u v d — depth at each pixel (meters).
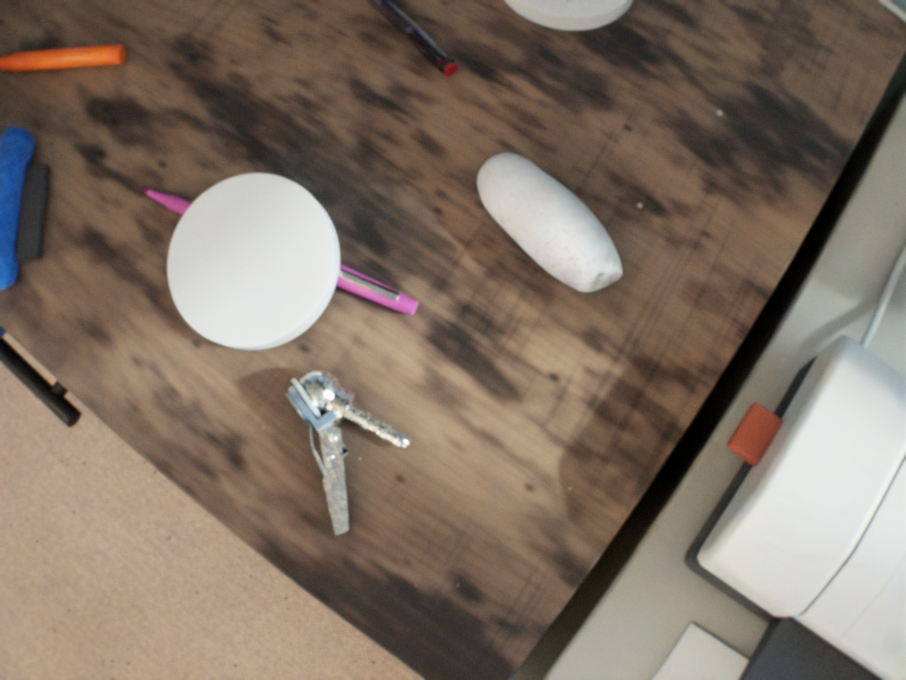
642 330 0.420
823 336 0.440
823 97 0.459
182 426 0.407
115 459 1.146
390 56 0.464
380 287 0.415
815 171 0.445
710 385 0.412
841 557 0.337
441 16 0.472
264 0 0.477
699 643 0.395
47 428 1.158
